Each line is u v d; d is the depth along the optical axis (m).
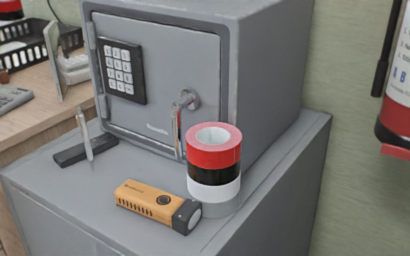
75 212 0.651
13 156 0.822
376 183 0.945
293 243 0.969
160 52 0.667
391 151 0.702
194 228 0.614
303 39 0.791
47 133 0.877
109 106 0.818
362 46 0.826
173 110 0.637
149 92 0.727
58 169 0.757
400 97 0.672
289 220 0.870
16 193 0.748
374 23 0.793
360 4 0.793
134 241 0.593
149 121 0.764
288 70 0.770
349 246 1.075
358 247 1.058
